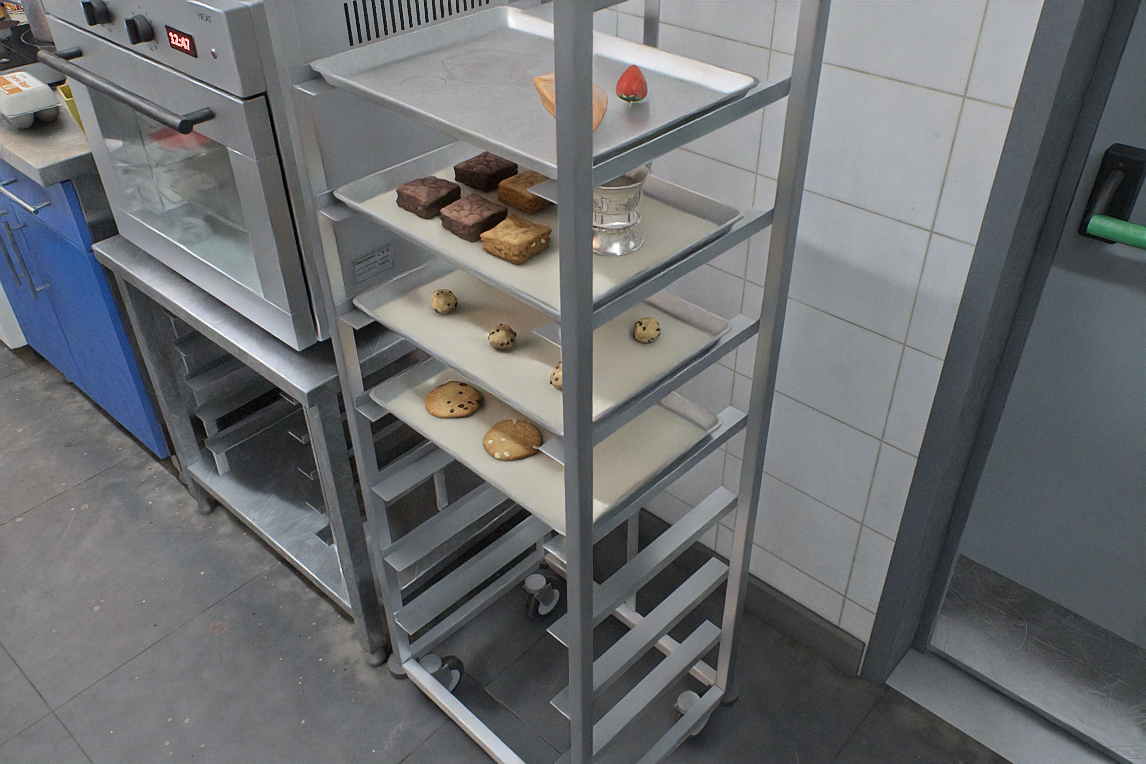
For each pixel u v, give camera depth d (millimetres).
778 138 1505
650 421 1412
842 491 1755
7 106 1938
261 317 1602
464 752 1833
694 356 1251
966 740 1841
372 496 1562
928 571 1823
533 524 1934
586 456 1073
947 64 1276
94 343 2245
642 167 1136
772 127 1503
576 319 954
